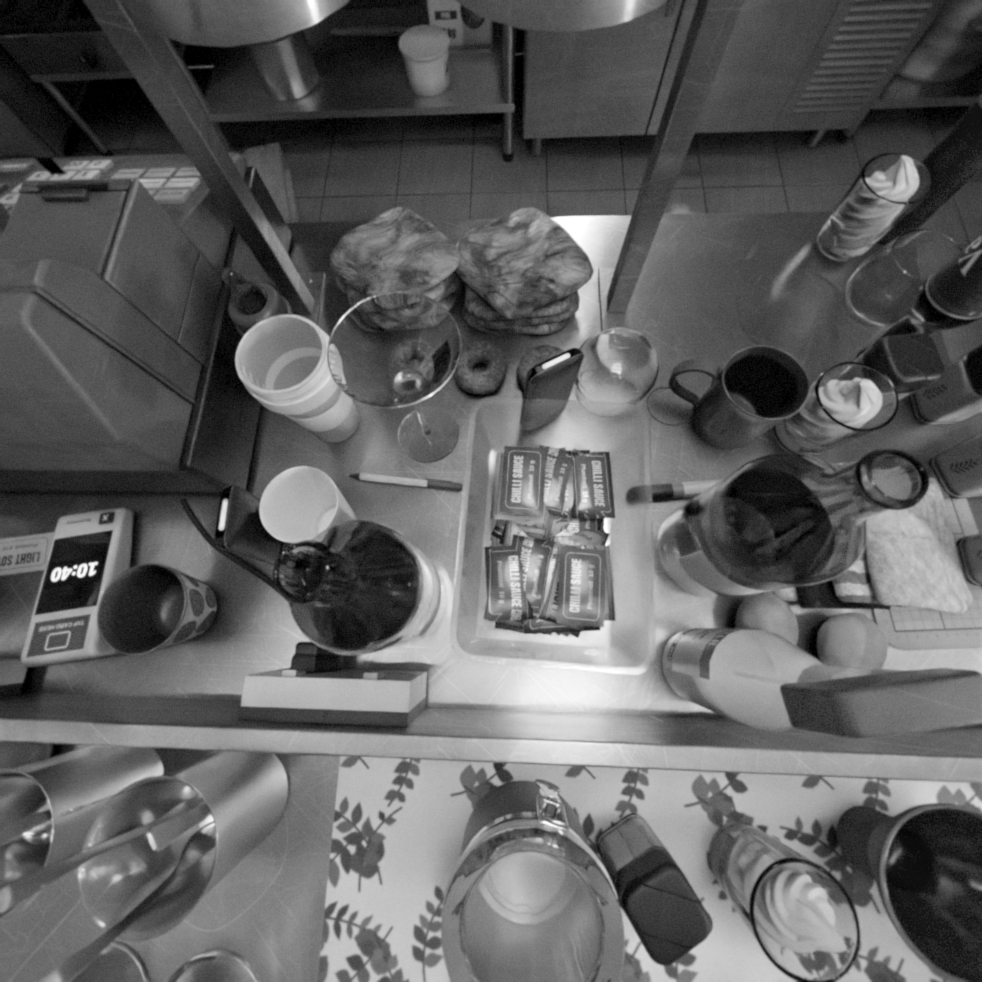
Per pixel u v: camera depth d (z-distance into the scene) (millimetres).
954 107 1760
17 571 522
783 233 607
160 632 485
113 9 303
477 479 531
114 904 335
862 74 1441
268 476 545
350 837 433
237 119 1666
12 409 348
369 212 1755
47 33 1485
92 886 331
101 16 307
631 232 468
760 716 316
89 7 302
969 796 418
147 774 437
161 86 346
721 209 1677
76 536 507
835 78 1453
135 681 486
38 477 486
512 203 1733
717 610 477
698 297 585
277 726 363
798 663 293
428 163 1811
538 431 544
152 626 483
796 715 249
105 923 322
